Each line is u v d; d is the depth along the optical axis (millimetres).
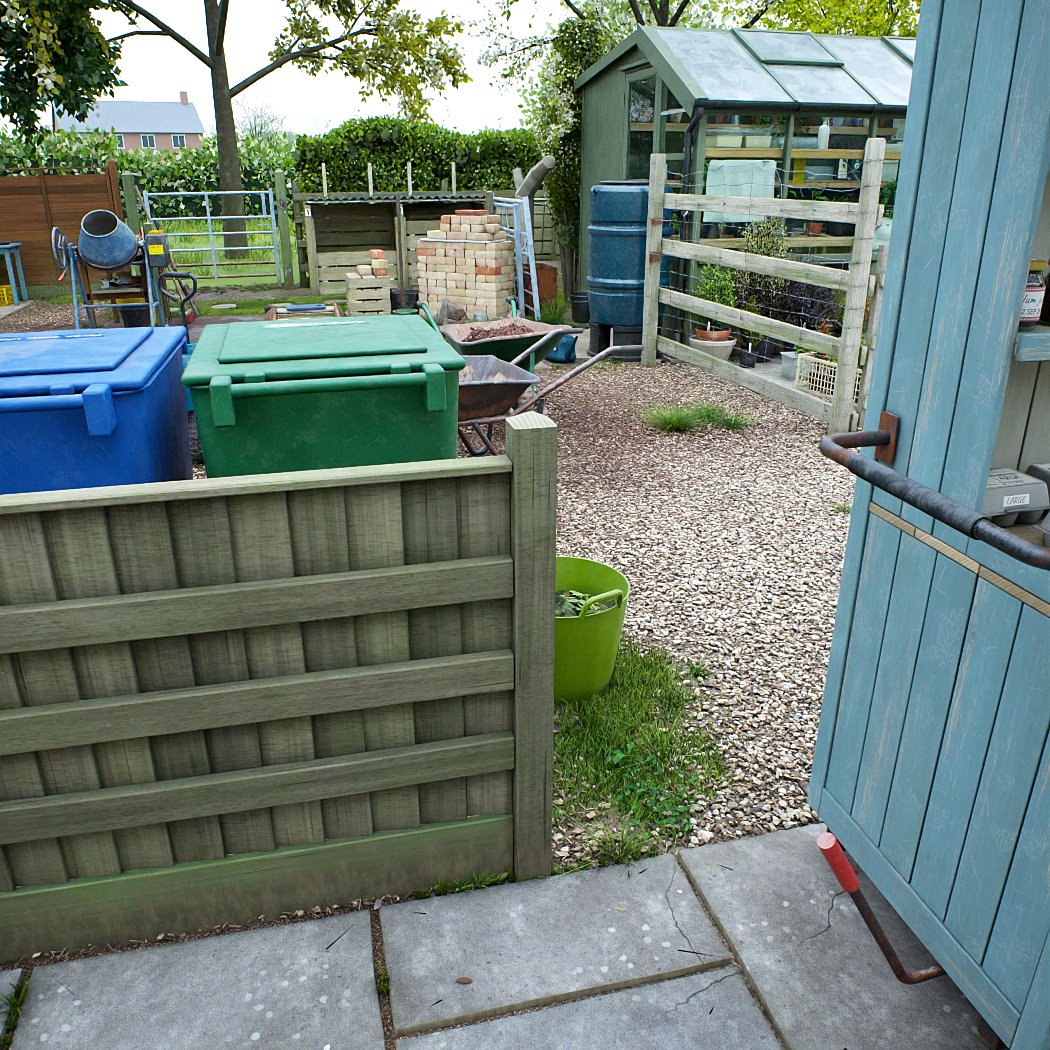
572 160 9129
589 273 6786
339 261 10415
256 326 2160
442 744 1681
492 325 5504
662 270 6639
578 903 1769
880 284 4553
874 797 1542
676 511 3811
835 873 1251
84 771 1542
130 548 1423
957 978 1351
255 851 1692
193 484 1400
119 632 1432
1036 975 1187
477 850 1804
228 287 11483
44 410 1612
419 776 1678
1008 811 1223
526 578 1567
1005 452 1542
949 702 1329
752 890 1794
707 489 4077
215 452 1789
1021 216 1107
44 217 10382
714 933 1694
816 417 5087
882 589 1468
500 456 1527
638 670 2611
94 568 1416
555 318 8302
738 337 6990
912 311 1330
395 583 1518
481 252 8199
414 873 1786
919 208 1291
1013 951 1233
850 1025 1499
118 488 1384
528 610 1591
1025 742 1182
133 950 1658
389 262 10555
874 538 1478
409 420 1863
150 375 1777
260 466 1821
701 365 6079
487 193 8880
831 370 5750
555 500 1526
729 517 3740
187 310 8743
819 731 1695
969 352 1221
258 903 1721
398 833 1744
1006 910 1241
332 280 10500
